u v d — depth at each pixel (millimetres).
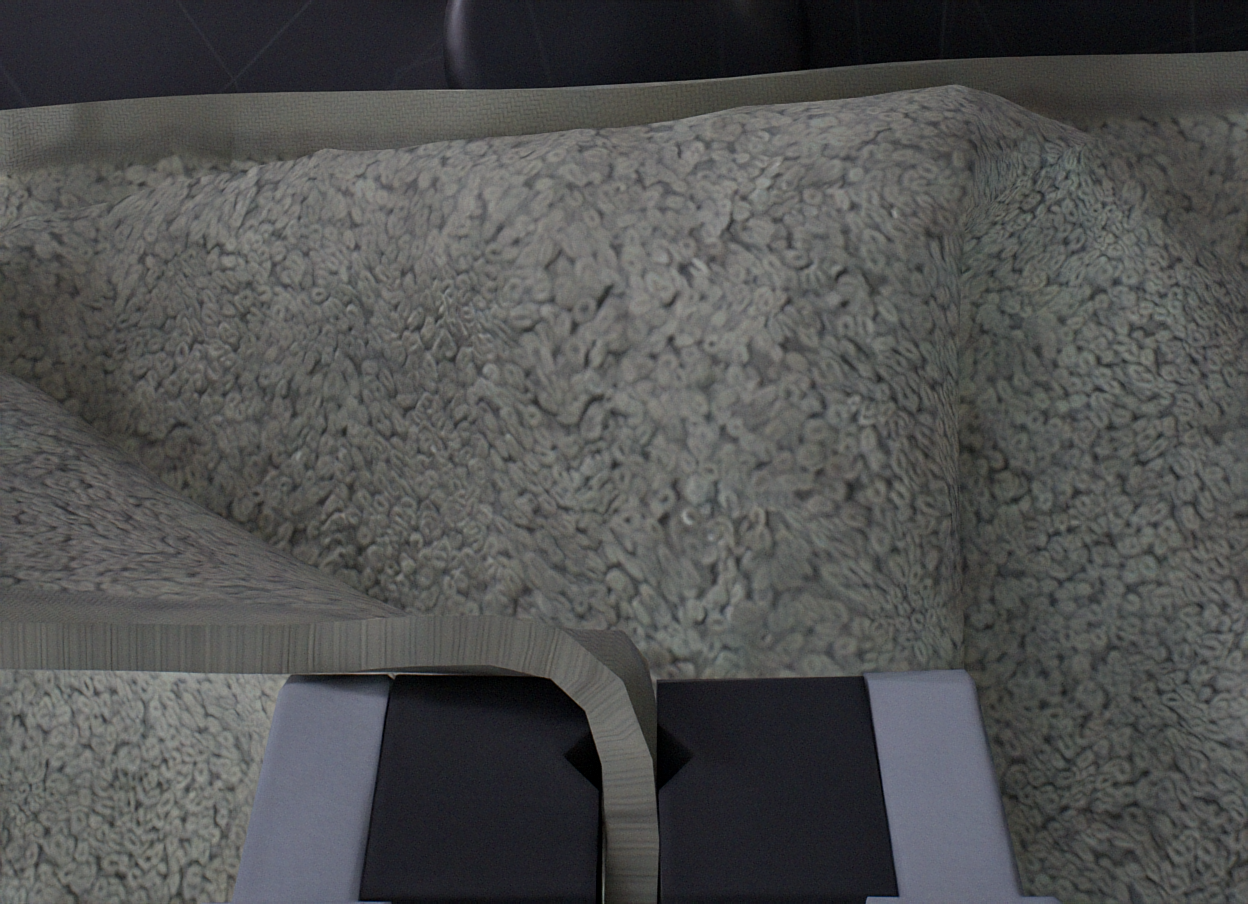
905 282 156
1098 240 174
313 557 169
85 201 187
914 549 154
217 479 174
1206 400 171
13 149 189
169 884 145
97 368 179
